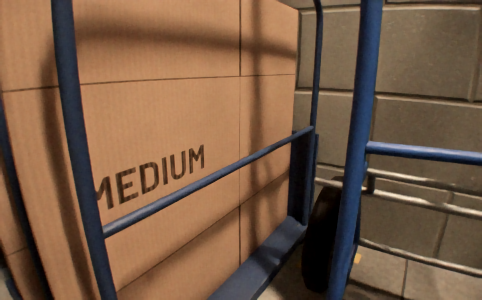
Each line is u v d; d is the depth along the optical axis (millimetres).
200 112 412
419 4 549
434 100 580
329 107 712
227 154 493
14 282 471
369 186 431
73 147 203
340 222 406
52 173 249
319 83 711
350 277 617
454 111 562
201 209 455
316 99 660
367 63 334
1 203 367
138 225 349
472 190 339
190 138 404
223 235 525
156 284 390
